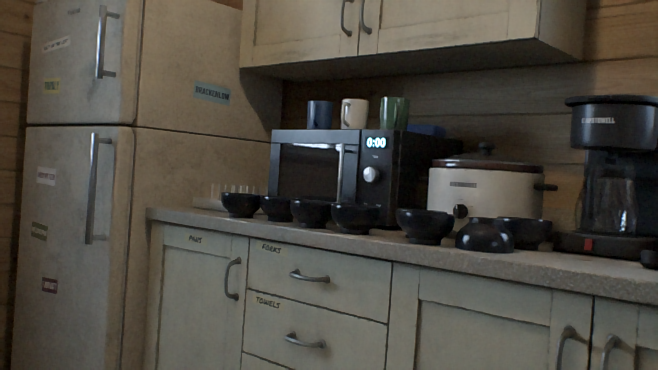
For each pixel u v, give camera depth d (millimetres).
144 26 1972
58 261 2160
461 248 1291
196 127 2139
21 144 2625
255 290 1672
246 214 1753
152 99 2006
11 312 2637
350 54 1853
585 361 1086
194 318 1841
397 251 1326
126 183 1956
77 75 2116
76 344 2054
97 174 2004
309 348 1519
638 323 1032
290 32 2038
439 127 1835
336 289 1468
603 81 1659
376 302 1389
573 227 1680
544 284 1113
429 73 2025
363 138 1698
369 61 1898
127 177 1957
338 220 1467
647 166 1436
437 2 1667
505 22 1527
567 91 1722
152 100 2006
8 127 2583
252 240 1671
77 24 2128
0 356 2616
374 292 1394
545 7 1504
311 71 2148
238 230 1673
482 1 1579
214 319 1779
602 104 1331
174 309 1909
